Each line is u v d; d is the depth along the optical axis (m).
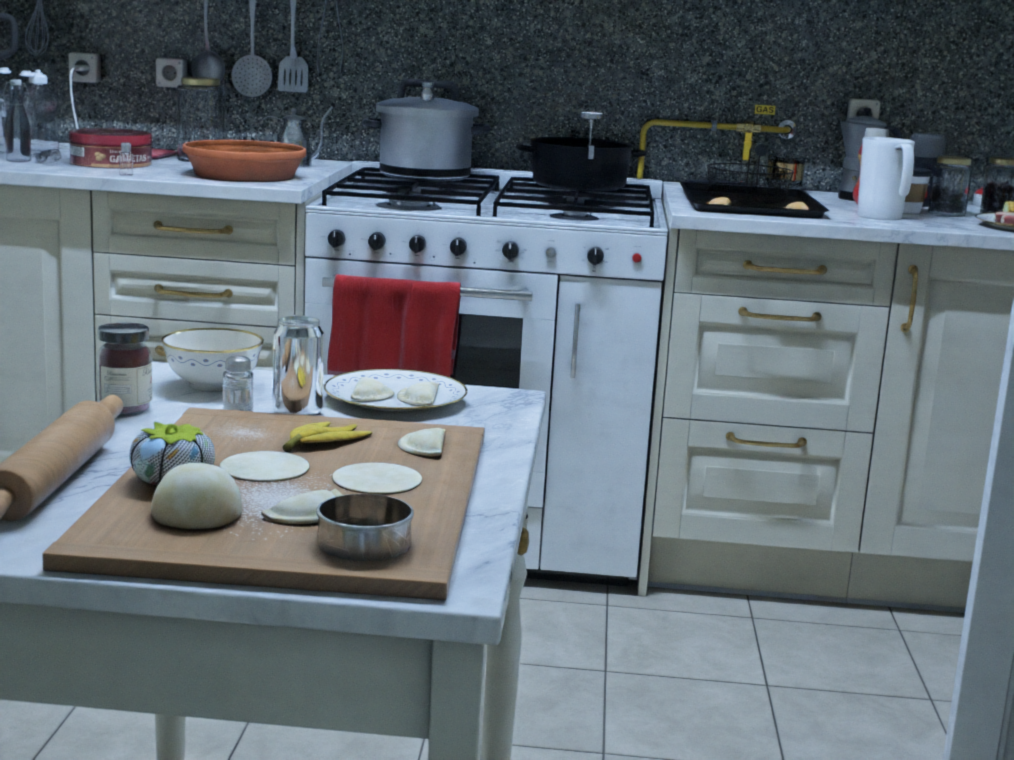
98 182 3.035
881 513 3.119
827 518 3.141
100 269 3.127
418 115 3.242
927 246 2.958
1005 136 3.447
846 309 3.008
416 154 3.278
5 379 3.216
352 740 2.521
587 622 3.067
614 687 2.776
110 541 1.324
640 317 3.040
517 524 1.479
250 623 1.273
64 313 3.161
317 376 1.797
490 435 1.781
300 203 3.010
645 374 3.072
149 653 1.327
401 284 2.991
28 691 1.349
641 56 3.472
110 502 1.425
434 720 1.304
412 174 3.292
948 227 2.982
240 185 3.022
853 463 3.094
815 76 3.448
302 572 1.278
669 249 3.006
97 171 3.122
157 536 1.343
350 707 1.324
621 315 3.043
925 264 2.968
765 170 3.517
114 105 3.616
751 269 2.974
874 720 2.701
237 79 3.534
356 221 3.033
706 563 3.254
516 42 3.489
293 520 1.390
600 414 3.105
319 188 3.186
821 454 3.096
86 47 3.583
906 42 3.409
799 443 3.059
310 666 1.316
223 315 3.131
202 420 1.717
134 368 1.761
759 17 3.424
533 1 3.460
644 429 3.105
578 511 3.168
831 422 3.075
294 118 3.369
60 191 3.089
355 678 1.316
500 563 1.370
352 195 3.040
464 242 3.006
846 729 2.661
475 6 3.475
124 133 3.229
